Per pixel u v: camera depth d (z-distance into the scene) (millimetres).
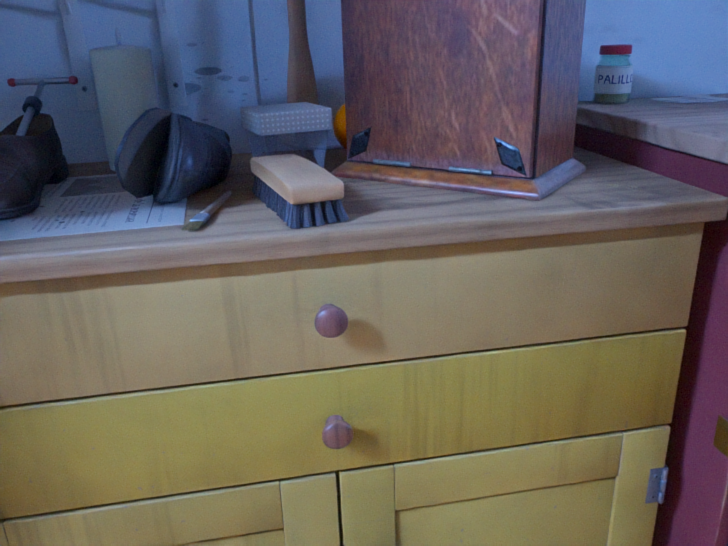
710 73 1068
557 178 692
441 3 647
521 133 643
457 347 650
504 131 653
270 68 938
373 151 750
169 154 626
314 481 676
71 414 598
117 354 586
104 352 583
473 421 687
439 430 683
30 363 574
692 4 1021
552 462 727
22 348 568
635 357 696
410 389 658
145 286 569
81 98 901
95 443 613
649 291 670
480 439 697
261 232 569
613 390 707
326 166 839
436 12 653
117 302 569
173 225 598
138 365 594
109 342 581
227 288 583
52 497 625
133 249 542
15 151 682
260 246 562
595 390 702
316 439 658
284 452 656
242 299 590
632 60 1035
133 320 578
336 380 638
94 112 915
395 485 698
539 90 630
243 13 906
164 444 628
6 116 896
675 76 1058
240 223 598
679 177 750
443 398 669
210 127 786
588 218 612
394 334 632
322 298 604
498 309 644
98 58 793
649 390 716
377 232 577
